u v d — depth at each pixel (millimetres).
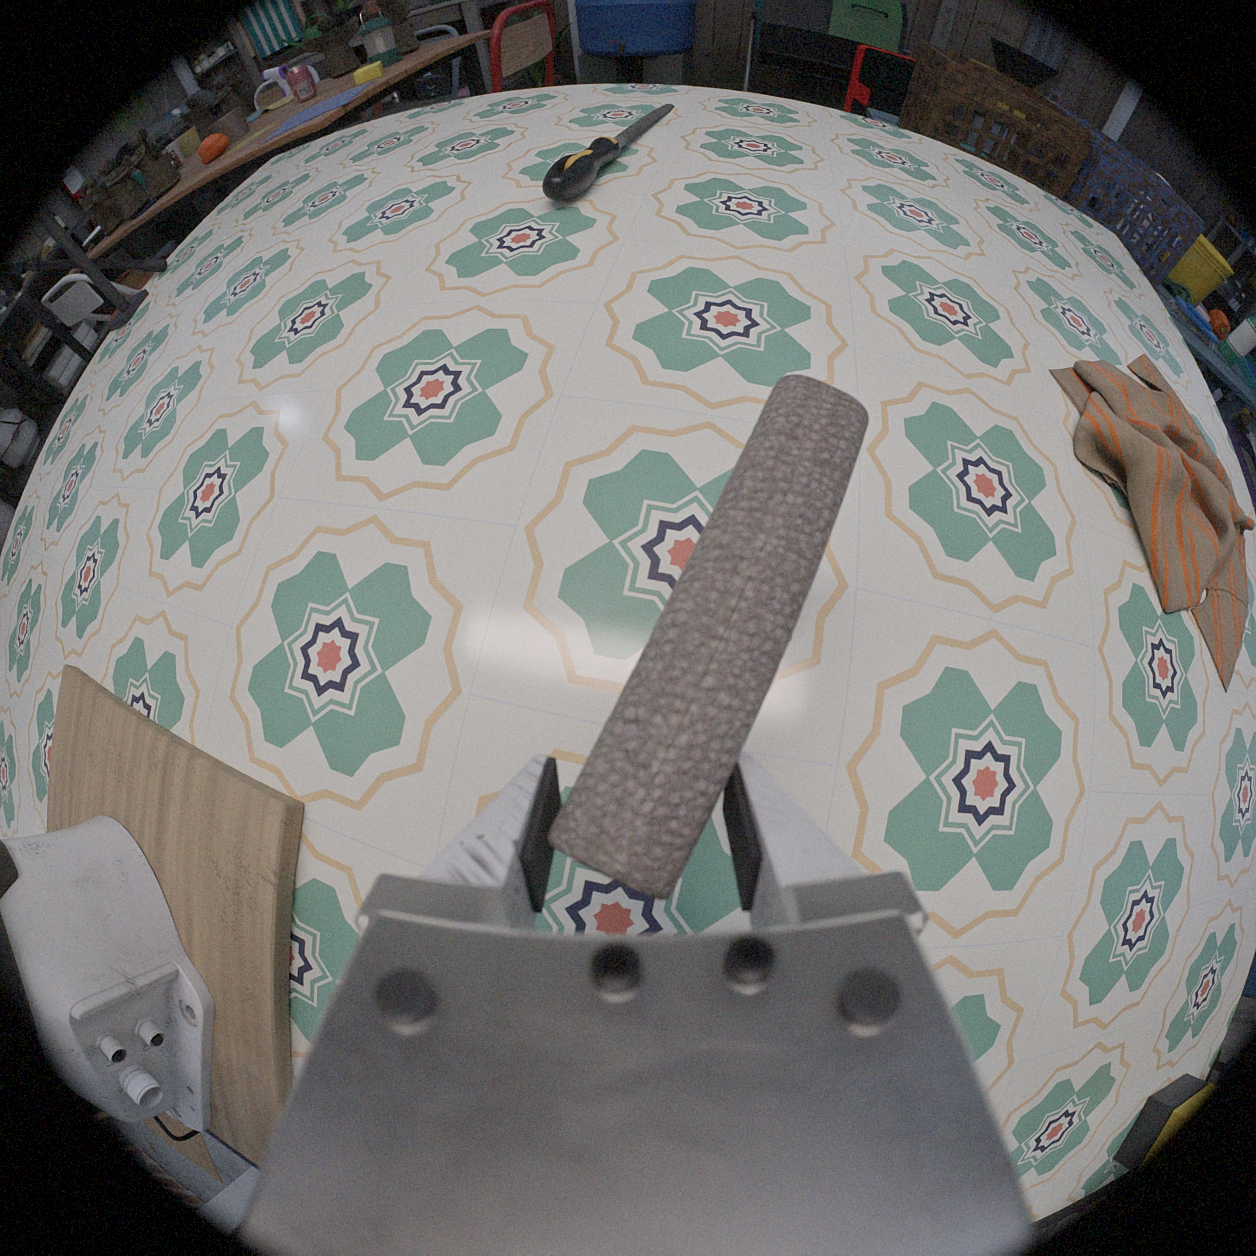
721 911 171
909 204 293
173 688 198
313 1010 156
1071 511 211
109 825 154
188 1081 112
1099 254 305
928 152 340
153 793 167
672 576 205
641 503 214
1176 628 191
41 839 104
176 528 224
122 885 132
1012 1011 146
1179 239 420
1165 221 362
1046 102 384
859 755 184
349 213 311
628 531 211
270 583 211
